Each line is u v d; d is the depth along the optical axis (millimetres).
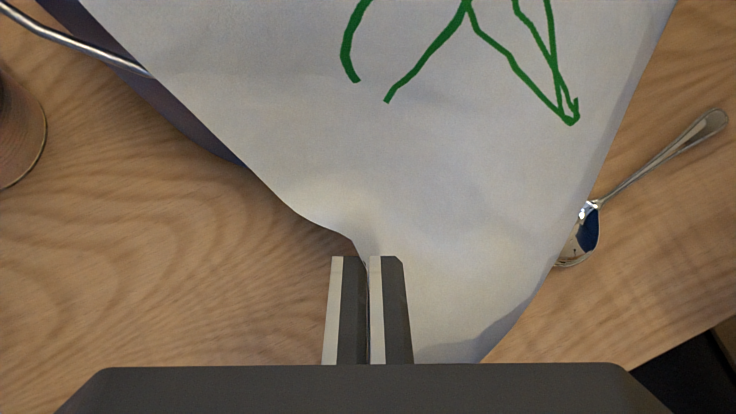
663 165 406
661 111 415
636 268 389
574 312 382
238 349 372
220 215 392
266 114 164
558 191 178
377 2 139
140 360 370
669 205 399
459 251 184
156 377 113
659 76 421
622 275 388
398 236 190
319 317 378
